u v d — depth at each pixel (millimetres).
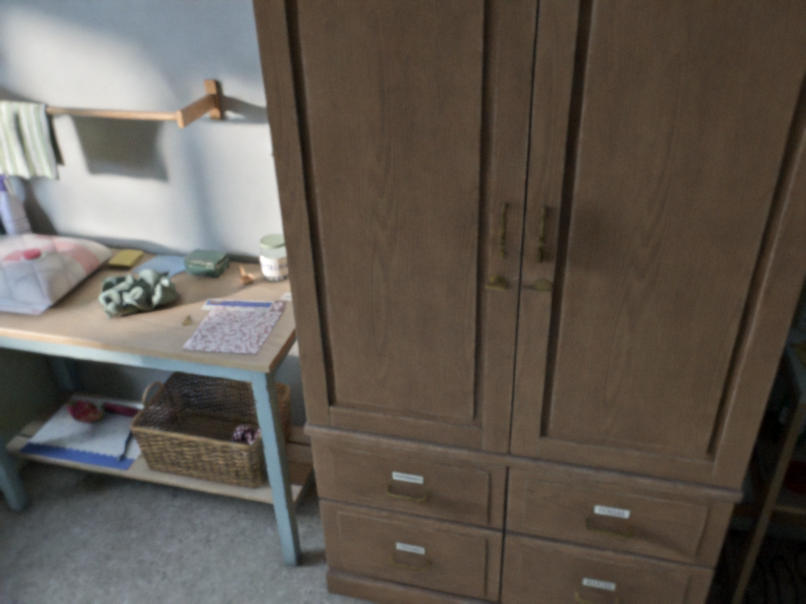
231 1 1789
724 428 1478
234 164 2031
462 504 1775
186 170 2082
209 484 2192
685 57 1132
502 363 1526
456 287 1458
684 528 1636
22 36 1987
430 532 1859
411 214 1397
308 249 1498
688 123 1182
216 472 2226
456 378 1581
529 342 1481
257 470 2128
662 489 1586
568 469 1625
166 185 2127
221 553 2247
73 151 2146
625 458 1577
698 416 1475
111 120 2057
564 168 1279
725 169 1206
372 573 2014
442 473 1737
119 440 2370
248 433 2312
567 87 1198
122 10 1874
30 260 2034
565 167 1278
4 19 1973
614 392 1496
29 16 1950
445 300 1481
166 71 1933
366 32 1236
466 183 1335
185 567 2206
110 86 2000
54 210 2284
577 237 1336
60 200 2256
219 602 2098
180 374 2384
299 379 2401
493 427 1625
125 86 1988
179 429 2399
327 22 1244
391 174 1363
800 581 2103
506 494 1755
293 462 2272
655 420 1507
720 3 1082
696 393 1448
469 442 1667
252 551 2250
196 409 2444
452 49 1215
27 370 2562
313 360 1655
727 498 1554
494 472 1696
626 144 1225
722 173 1210
